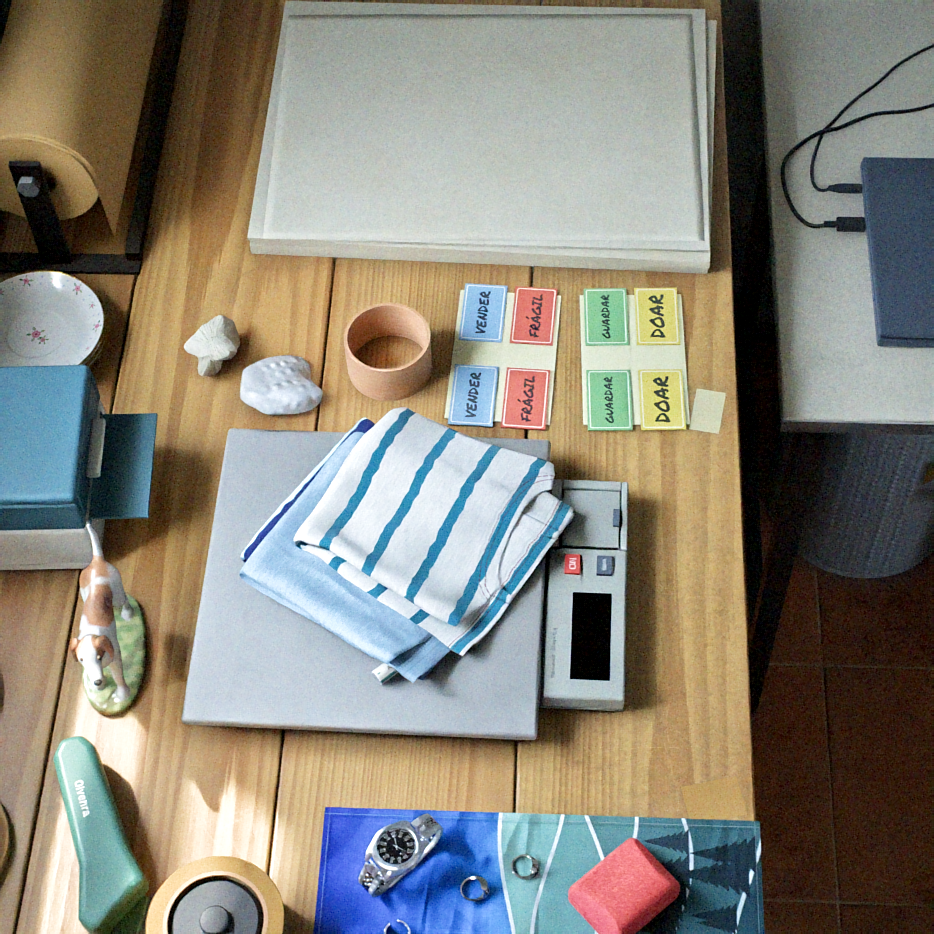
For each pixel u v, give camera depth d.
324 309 1.792
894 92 2.008
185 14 2.010
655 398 1.718
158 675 1.579
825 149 1.966
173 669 1.581
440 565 1.569
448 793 1.511
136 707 1.563
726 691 1.554
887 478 2.298
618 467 1.681
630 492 1.666
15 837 1.502
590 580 1.585
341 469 1.613
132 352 1.770
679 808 1.498
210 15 2.021
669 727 1.538
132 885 1.435
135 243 1.824
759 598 2.172
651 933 1.440
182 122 1.934
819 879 2.289
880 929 2.252
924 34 2.055
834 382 1.799
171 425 1.722
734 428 1.700
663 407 1.712
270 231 1.811
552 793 1.508
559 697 1.526
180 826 1.503
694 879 1.463
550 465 1.633
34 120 1.702
